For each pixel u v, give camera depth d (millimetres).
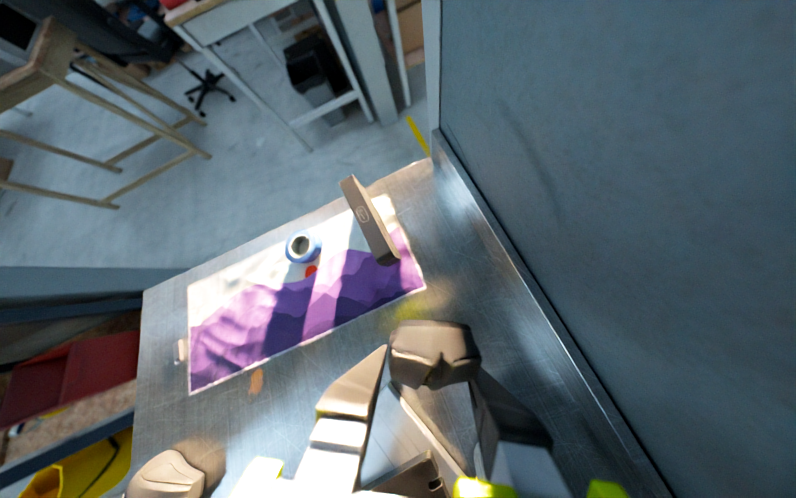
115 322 1129
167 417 271
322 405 82
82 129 2207
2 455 1011
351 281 285
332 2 960
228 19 788
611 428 157
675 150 65
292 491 62
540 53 94
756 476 86
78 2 1108
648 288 94
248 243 335
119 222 1658
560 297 173
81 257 1607
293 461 232
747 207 56
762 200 53
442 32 165
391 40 1324
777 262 56
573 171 105
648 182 76
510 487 62
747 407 78
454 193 299
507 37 107
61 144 2184
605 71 73
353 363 253
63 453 712
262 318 291
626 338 121
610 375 154
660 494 141
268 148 1633
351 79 1180
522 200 162
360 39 943
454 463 203
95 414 984
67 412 1012
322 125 1611
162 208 1624
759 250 58
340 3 807
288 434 241
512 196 174
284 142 1624
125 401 979
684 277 78
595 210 103
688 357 91
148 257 1491
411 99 1538
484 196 234
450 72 182
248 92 1028
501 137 152
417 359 89
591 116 85
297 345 271
